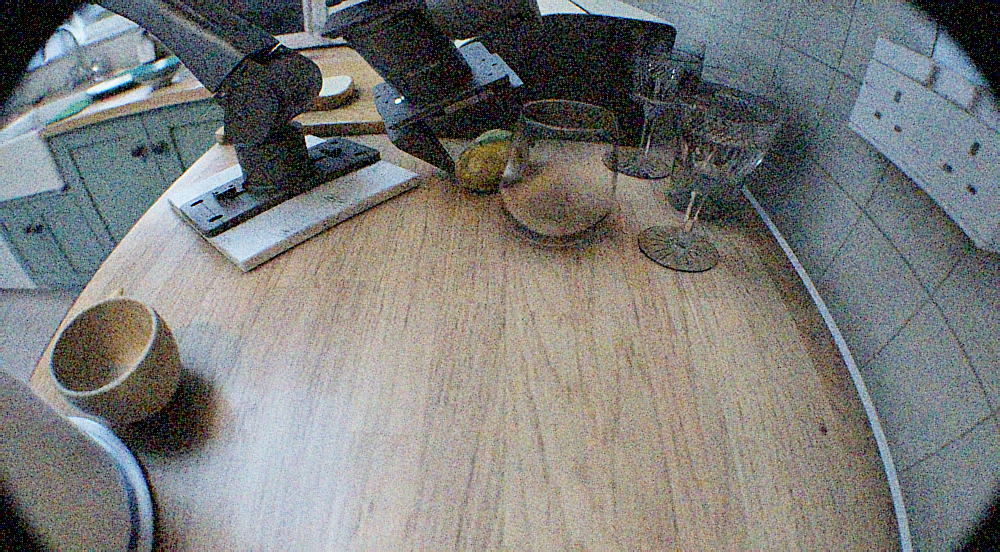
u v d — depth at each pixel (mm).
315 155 443
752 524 211
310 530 205
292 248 368
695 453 248
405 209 411
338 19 270
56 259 1220
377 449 245
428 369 287
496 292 339
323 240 376
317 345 296
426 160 411
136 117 832
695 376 289
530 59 439
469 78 341
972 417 164
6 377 125
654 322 323
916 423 213
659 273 361
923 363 217
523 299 334
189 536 189
